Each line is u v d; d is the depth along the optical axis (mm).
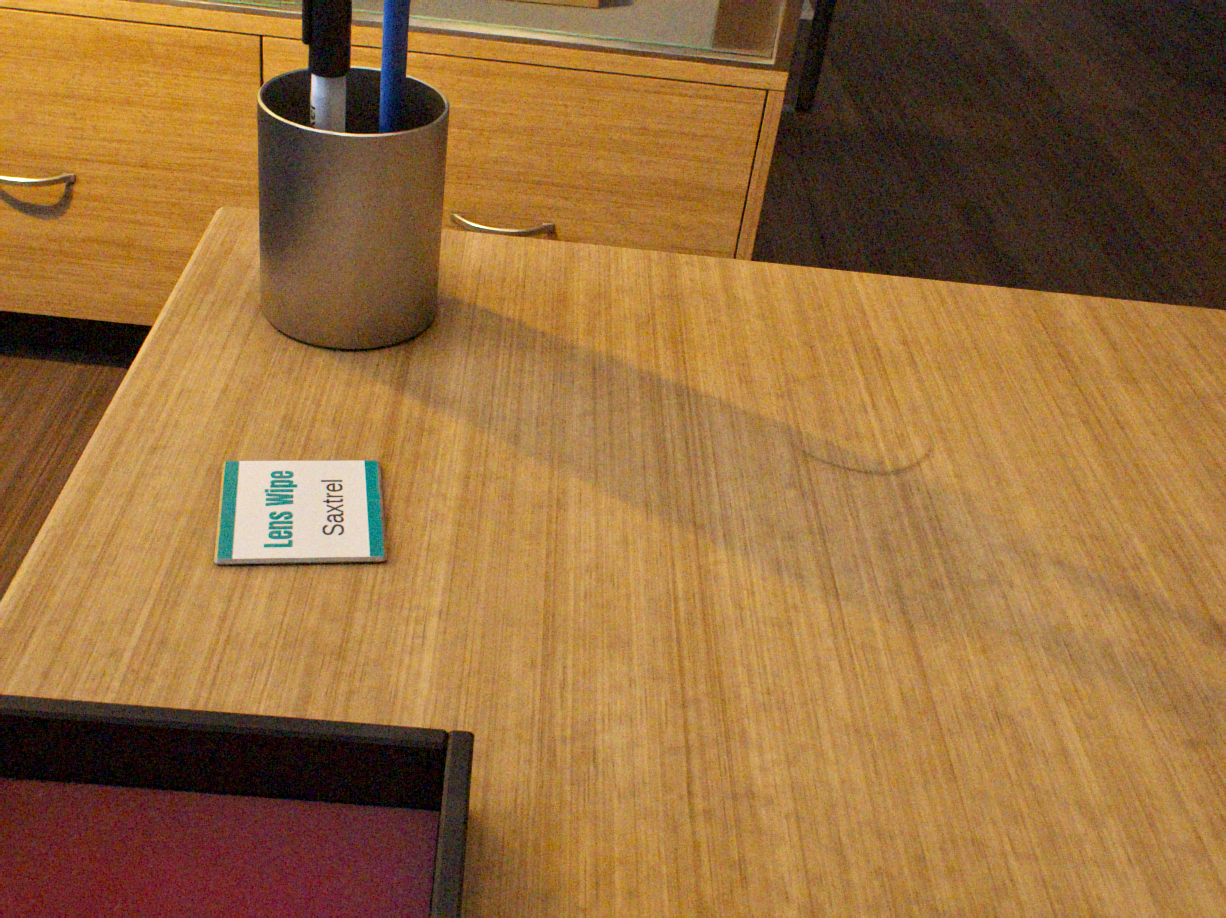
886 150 2796
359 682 357
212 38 1522
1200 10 4033
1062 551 437
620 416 478
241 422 451
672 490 444
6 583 1449
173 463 429
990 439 490
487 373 493
